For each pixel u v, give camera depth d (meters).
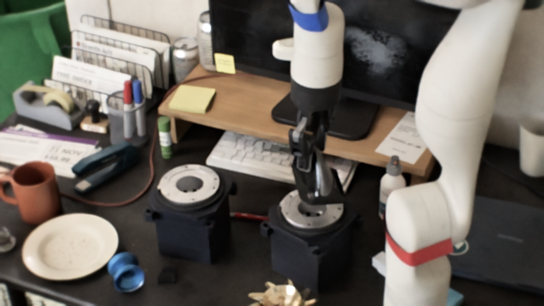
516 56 1.792
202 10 2.032
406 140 1.769
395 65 1.702
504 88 1.843
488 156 1.875
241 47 1.836
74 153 1.900
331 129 1.782
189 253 1.645
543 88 1.808
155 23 2.108
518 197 1.772
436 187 1.264
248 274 1.625
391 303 1.355
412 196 1.250
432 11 1.604
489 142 1.933
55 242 1.695
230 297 1.583
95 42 2.110
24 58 2.388
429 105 1.102
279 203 1.576
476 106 1.082
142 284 1.612
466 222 1.246
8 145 1.927
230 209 1.764
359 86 1.766
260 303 1.525
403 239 1.251
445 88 1.079
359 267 1.633
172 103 1.870
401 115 1.836
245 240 1.695
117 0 2.113
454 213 1.244
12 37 2.343
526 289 1.568
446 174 1.224
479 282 1.597
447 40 1.086
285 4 1.730
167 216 1.606
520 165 1.836
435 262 1.325
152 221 1.604
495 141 1.925
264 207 1.766
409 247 1.249
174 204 1.581
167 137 1.860
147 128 1.961
